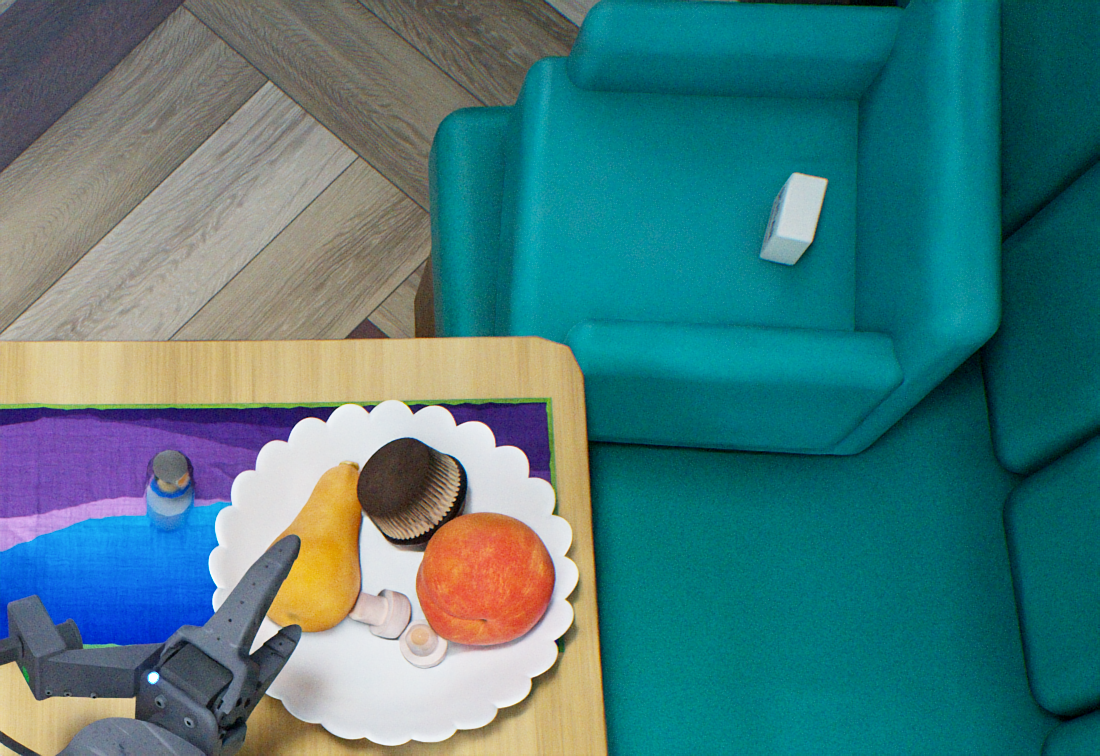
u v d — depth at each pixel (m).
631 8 1.300
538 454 1.084
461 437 1.039
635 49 1.306
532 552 0.966
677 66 1.320
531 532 0.977
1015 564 1.315
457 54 2.020
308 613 0.993
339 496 1.021
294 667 1.031
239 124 2.005
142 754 0.724
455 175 1.466
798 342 1.225
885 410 1.276
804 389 1.241
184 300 1.947
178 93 2.018
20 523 1.080
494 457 1.035
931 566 1.361
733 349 1.225
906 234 1.223
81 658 0.729
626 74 1.334
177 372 1.107
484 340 1.107
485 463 1.040
